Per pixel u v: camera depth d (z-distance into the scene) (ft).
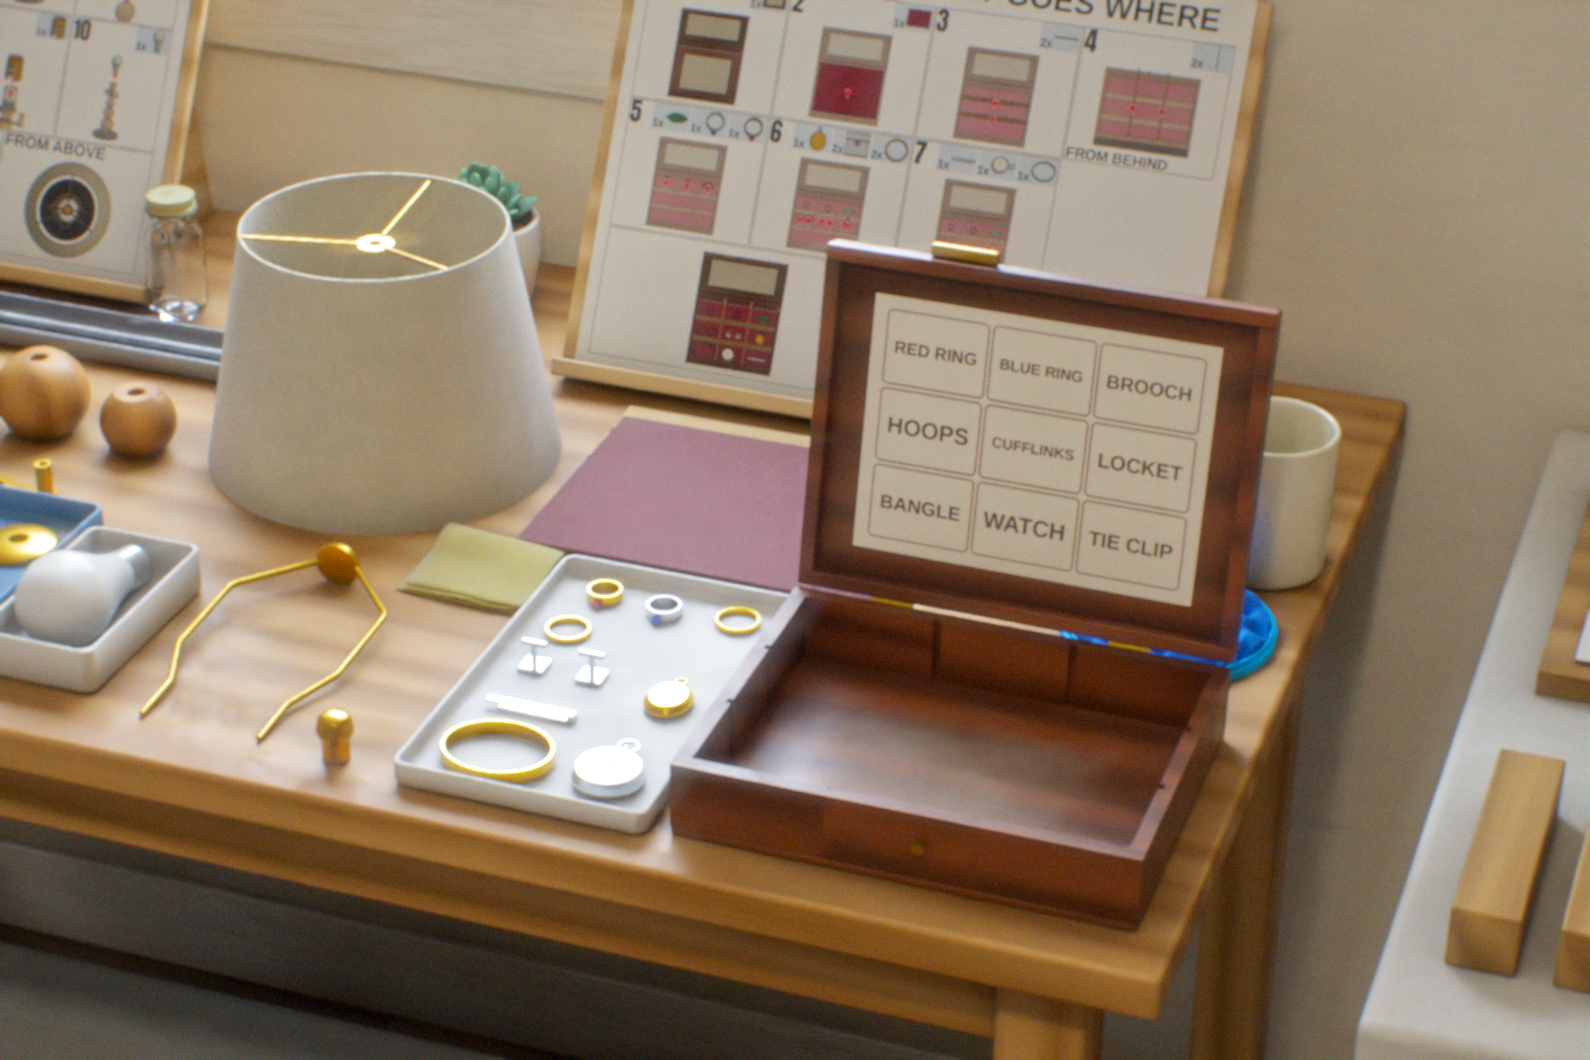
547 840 5.793
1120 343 5.989
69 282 7.658
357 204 7.100
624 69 7.333
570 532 6.723
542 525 6.747
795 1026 8.828
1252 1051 7.983
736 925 5.710
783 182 7.225
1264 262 7.397
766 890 5.670
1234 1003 7.934
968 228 7.106
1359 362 7.432
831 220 7.193
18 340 7.464
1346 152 7.213
